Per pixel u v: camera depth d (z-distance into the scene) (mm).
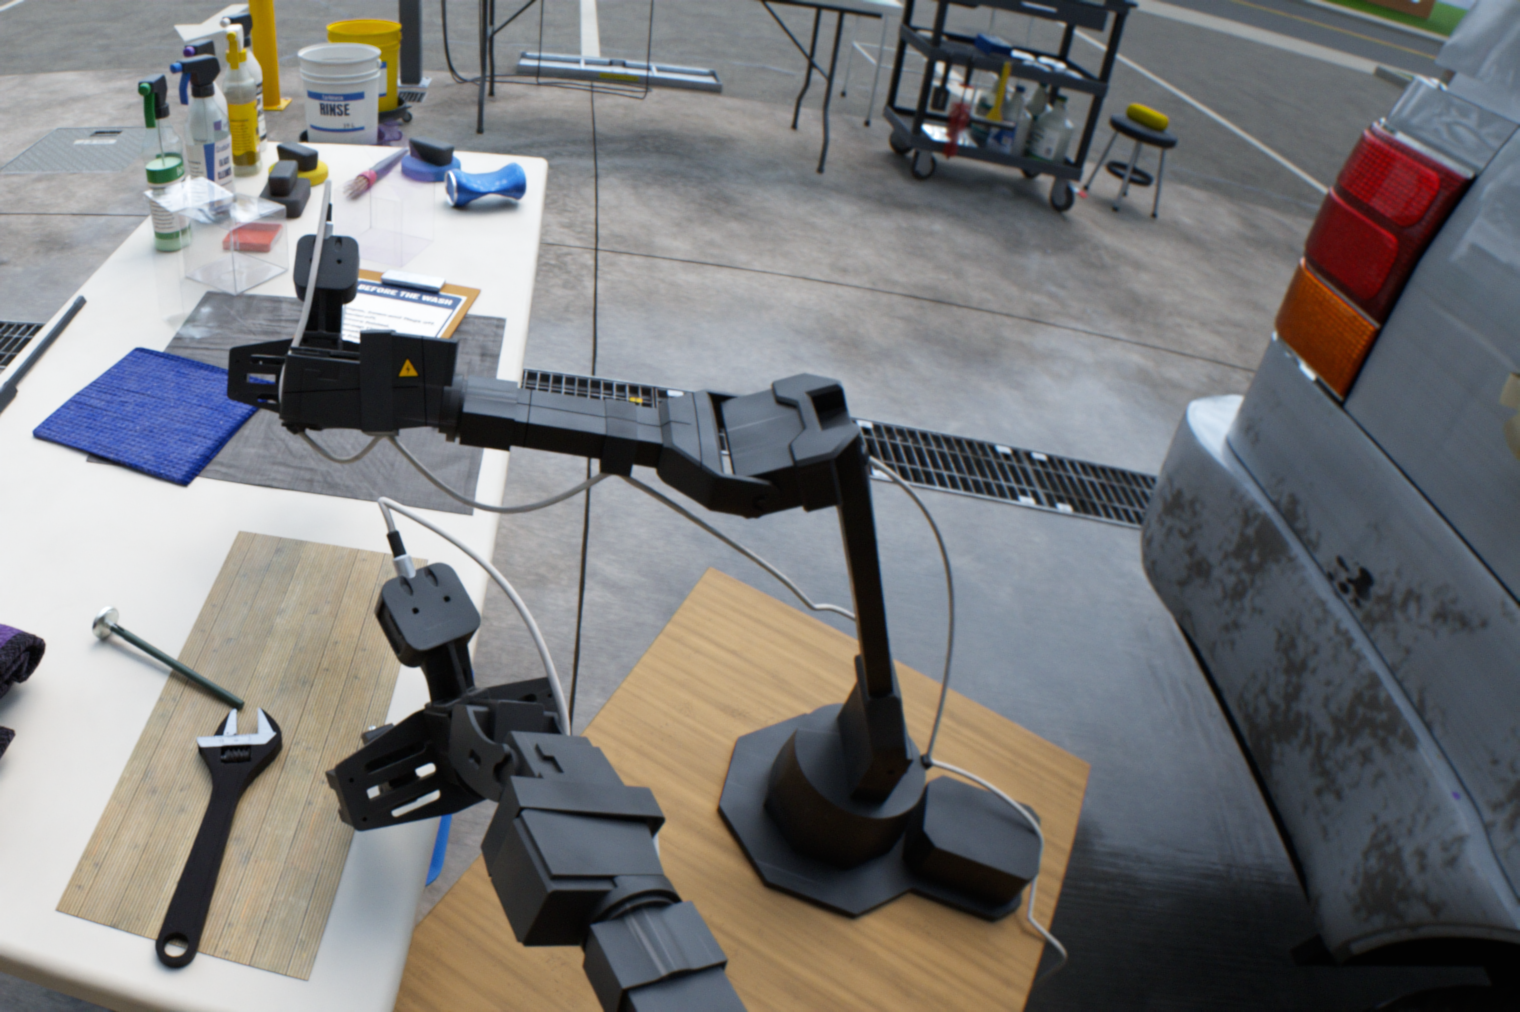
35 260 3201
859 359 2301
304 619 794
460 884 771
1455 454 507
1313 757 664
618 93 4154
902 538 1785
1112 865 1160
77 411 1056
